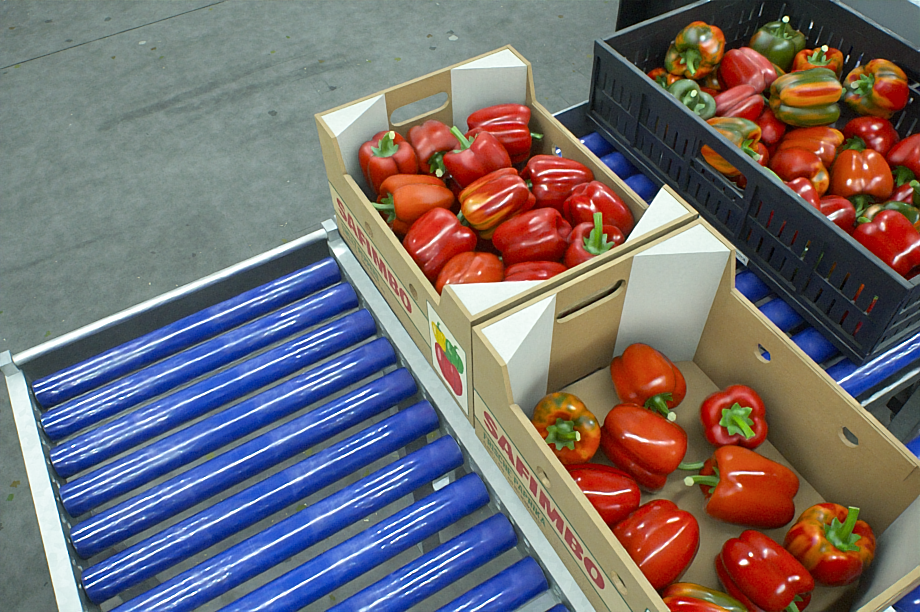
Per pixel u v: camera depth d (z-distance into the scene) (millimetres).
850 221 1072
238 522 928
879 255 974
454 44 3066
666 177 1205
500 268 932
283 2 3299
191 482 955
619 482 832
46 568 1782
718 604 755
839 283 985
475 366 836
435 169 1082
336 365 1060
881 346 1008
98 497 961
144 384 1059
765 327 845
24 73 3022
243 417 1016
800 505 881
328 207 2504
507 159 1032
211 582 875
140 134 2766
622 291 889
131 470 972
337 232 1200
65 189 2593
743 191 1071
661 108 1153
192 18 3239
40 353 1072
